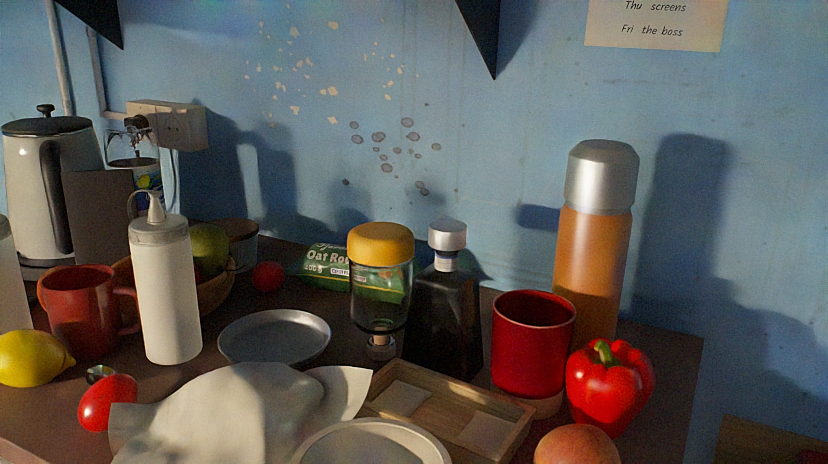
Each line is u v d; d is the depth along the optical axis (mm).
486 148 863
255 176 1081
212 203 1152
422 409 636
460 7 691
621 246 655
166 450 572
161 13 1069
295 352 733
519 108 824
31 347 648
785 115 685
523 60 802
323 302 871
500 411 620
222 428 577
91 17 1072
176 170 1171
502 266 907
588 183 633
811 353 746
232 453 558
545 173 834
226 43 1022
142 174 869
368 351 738
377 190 970
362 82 924
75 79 1228
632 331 811
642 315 830
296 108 995
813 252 713
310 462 511
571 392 610
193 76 1079
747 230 738
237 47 1014
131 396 605
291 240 1087
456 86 856
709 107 718
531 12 779
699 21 693
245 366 589
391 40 881
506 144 847
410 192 943
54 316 697
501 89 827
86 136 916
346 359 736
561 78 786
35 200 889
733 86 700
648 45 725
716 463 799
